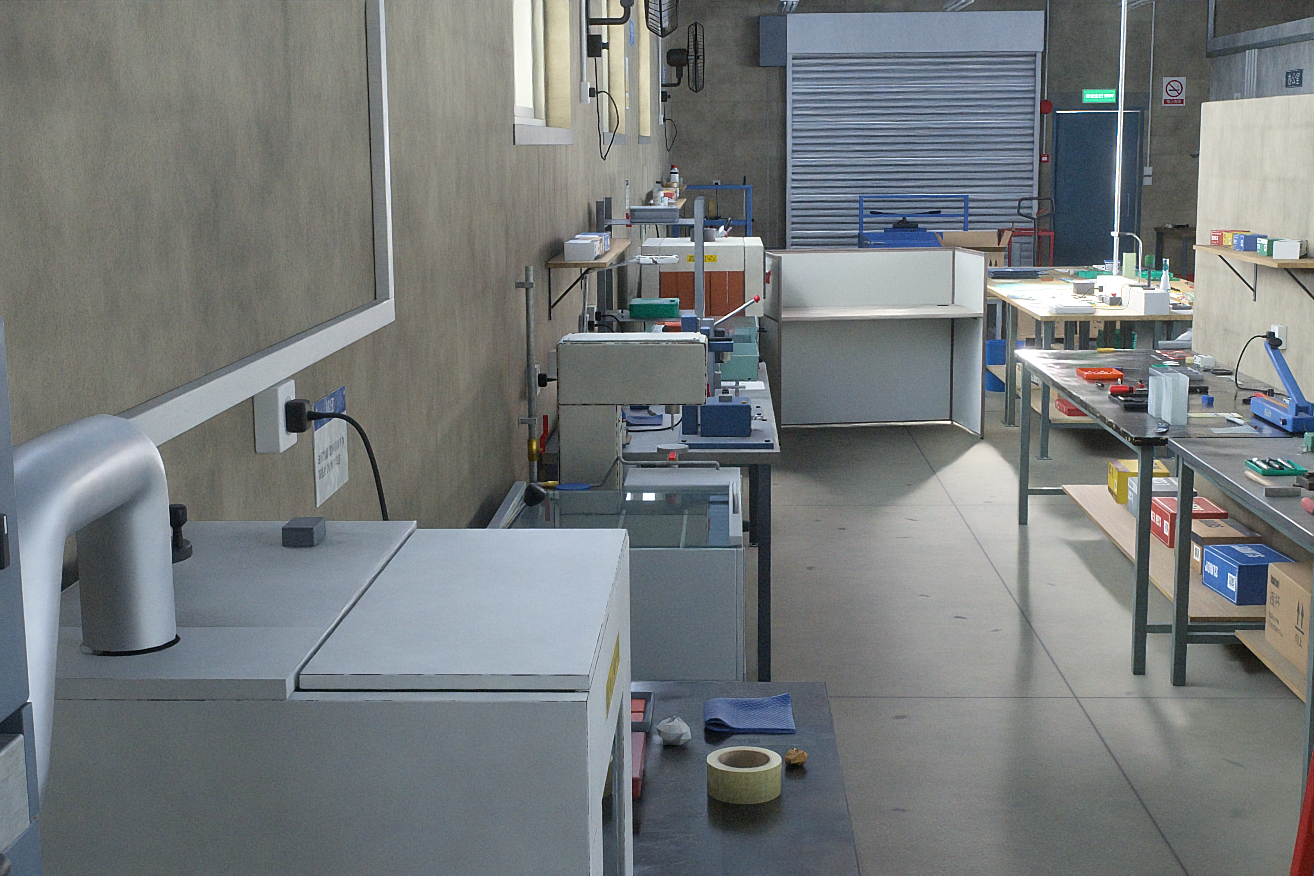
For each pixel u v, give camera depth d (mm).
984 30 18633
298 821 1237
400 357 3206
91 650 1328
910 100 18953
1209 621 5784
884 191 19097
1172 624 5663
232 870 1245
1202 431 5720
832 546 7659
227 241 2098
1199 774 4871
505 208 4728
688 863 2322
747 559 7434
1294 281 6509
